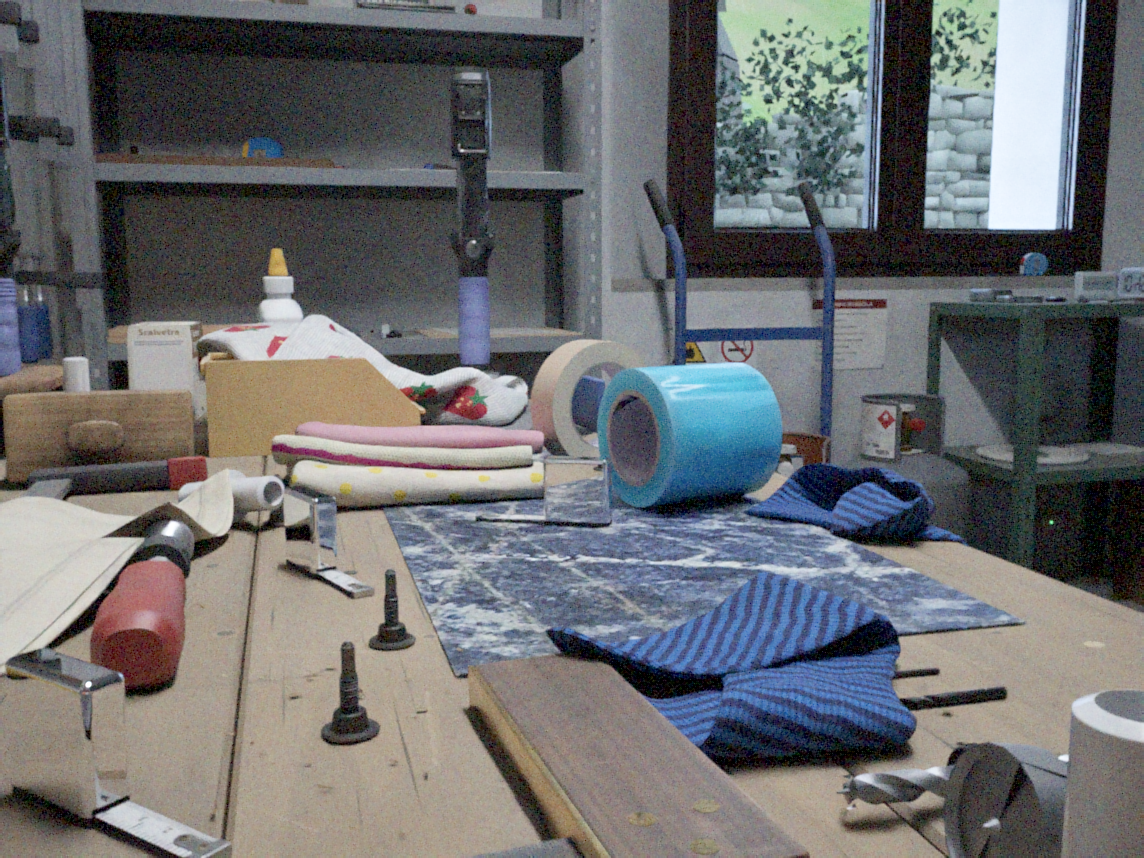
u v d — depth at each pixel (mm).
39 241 1874
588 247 2120
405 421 893
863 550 544
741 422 636
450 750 318
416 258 2376
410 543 564
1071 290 2798
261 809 284
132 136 2204
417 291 2386
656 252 2675
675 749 283
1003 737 326
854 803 271
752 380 655
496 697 321
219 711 348
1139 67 2928
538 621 433
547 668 343
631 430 677
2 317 1024
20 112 1785
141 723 339
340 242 2332
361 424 884
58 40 1527
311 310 2335
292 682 373
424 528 598
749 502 664
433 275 2390
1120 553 2904
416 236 2370
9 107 1706
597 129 2094
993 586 485
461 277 1133
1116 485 2912
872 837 268
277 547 564
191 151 2235
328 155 2303
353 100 2301
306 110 2280
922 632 420
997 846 234
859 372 2679
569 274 2465
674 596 467
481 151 1101
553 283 2457
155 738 328
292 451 669
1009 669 382
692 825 244
